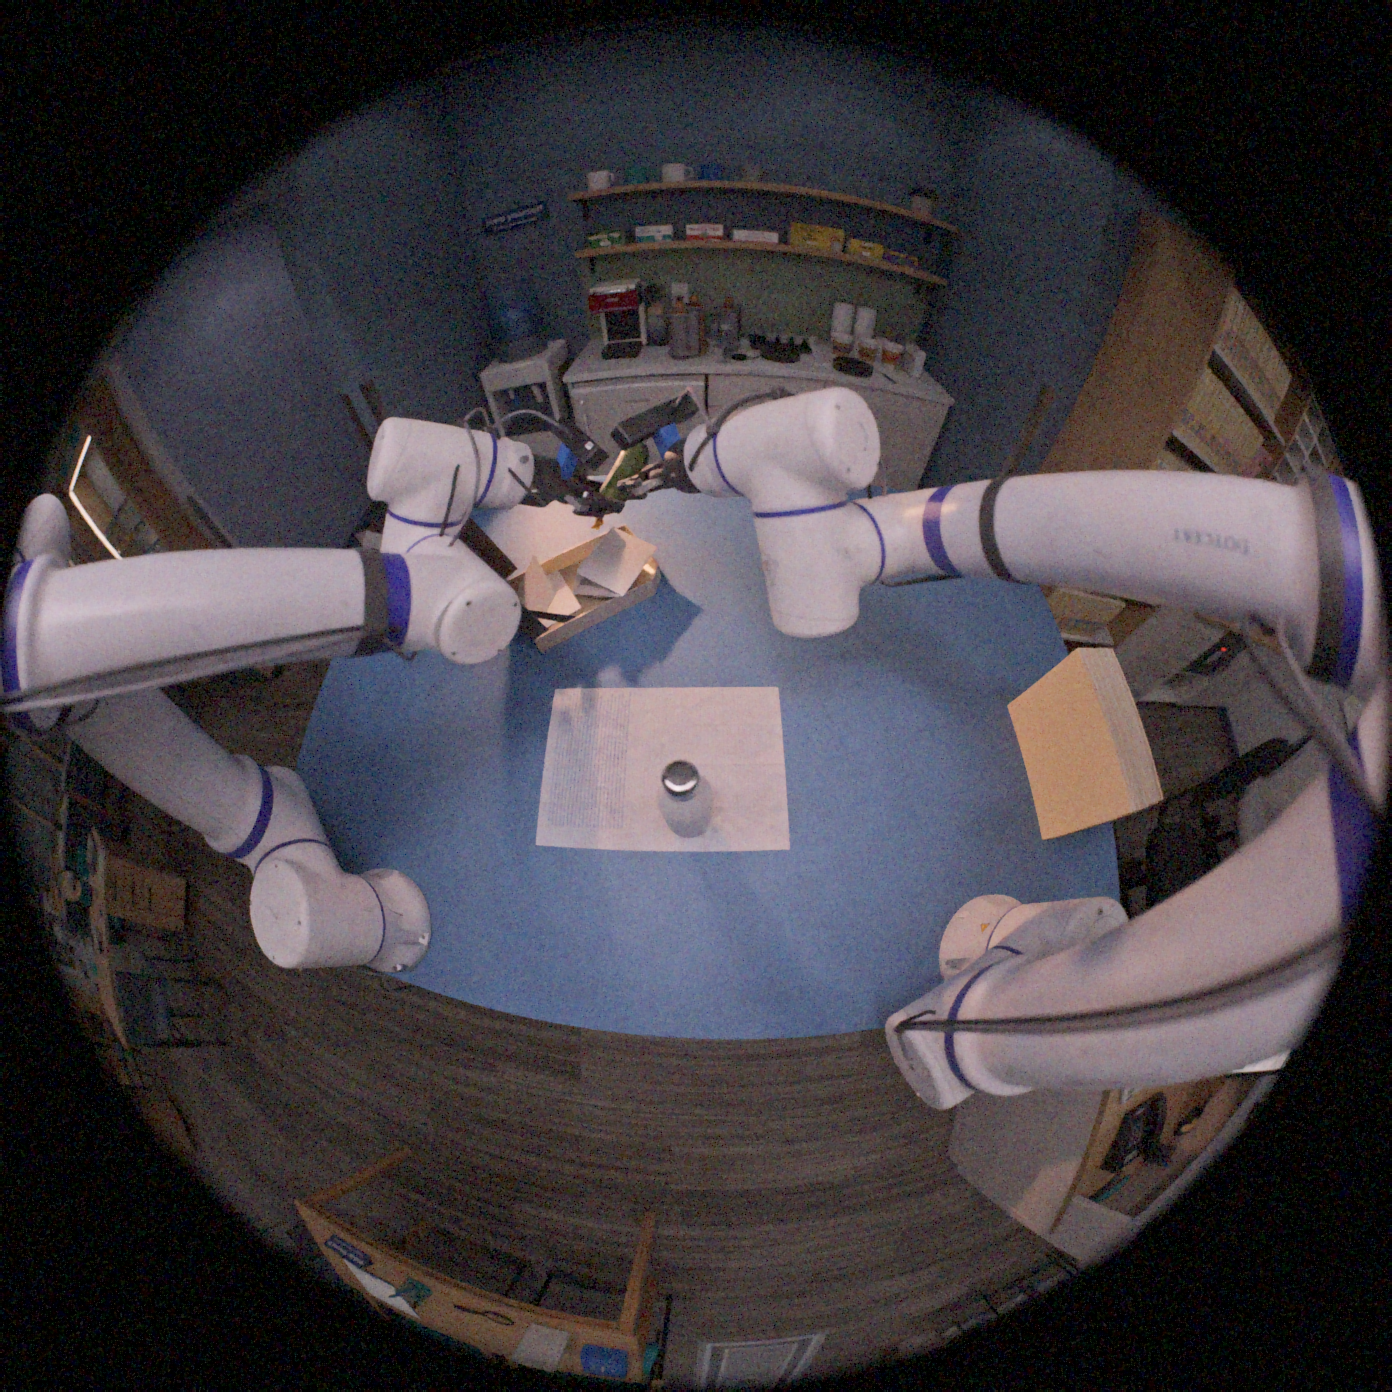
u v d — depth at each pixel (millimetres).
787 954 577
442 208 578
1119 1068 85
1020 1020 144
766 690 775
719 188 709
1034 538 244
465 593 351
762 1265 552
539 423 1537
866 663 798
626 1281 486
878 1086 976
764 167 647
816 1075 1021
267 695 1701
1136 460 555
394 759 724
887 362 1254
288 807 434
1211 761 1367
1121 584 190
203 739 285
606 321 1211
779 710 757
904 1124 881
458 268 882
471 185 575
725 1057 1070
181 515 820
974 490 299
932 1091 289
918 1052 313
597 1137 914
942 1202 625
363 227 357
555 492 501
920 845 642
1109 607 1074
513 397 1414
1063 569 234
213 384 635
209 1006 815
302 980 1063
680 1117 964
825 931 590
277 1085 732
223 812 304
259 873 350
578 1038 1097
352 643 282
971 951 494
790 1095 991
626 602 846
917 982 539
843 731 737
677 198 814
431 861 640
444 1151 797
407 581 309
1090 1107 356
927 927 580
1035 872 600
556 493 504
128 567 85
